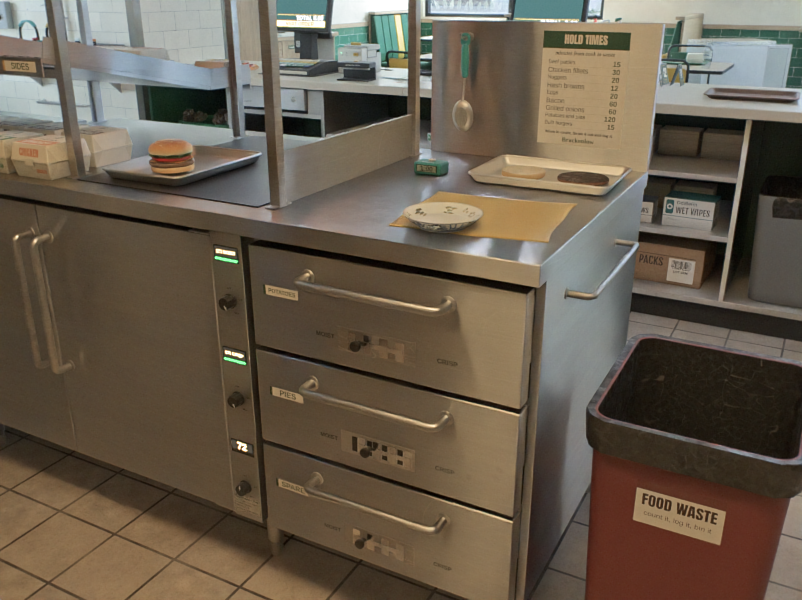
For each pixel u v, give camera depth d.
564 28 1.900
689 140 3.420
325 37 4.149
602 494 1.459
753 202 3.644
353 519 1.690
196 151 2.100
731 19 8.818
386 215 1.561
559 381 1.541
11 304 2.045
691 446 1.323
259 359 1.670
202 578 1.914
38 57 1.761
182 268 1.703
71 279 1.895
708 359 1.679
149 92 4.331
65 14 4.393
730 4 8.775
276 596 1.857
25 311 1.935
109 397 1.974
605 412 1.502
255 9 5.233
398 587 1.885
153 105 4.362
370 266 1.457
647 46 1.825
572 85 1.934
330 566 1.953
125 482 2.284
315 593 1.866
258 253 1.575
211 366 1.759
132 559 1.978
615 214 1.697
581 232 1.472
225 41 4.807
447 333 1.423
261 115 4.337
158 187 1.767
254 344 1.694
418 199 1.678
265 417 1.718
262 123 4.357
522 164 1.974
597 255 1.638
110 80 2.274
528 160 1.968
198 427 1.848
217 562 1.967
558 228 1.476
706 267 3.391
